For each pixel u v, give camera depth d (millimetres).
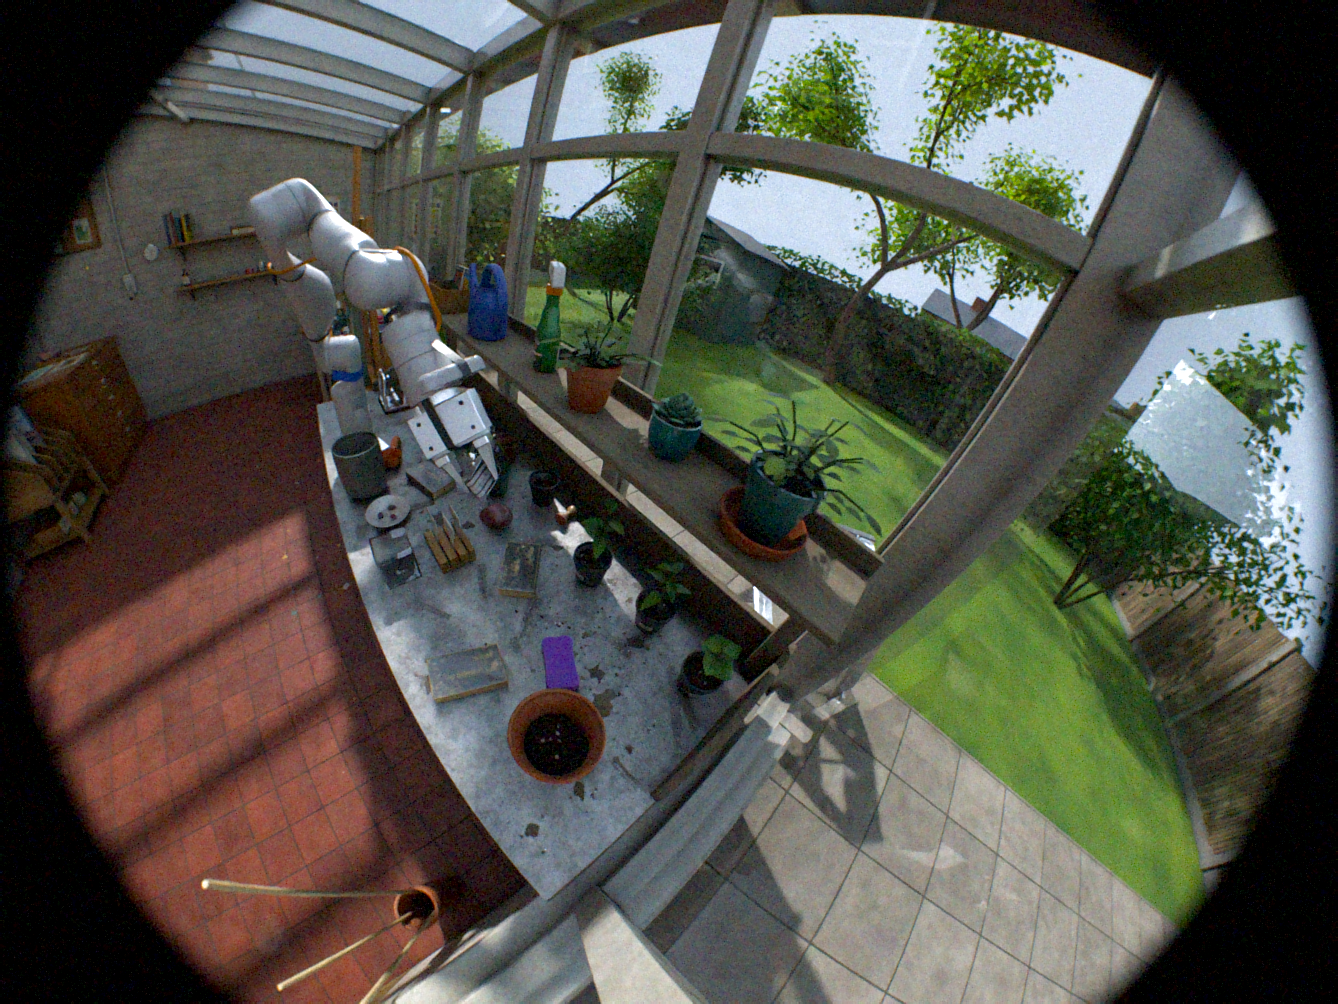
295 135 1196
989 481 376
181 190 807
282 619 1086
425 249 1487
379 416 960
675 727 553
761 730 681
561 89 597
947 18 192
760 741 661
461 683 488
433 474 813
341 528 633
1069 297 235
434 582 627
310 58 472
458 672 499
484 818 366
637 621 673
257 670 892
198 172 831
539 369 689
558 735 459
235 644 905
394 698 1083
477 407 415
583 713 463
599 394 584
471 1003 204
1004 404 334
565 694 457
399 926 529
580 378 554
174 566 939
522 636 606
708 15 375
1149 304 162
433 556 662
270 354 2113
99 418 787
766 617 1564
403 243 1742
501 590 648
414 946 500
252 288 1680
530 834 369
